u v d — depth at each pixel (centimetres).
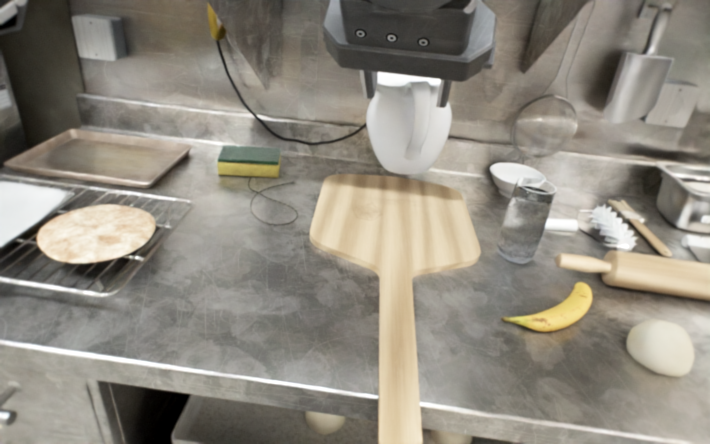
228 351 56.8
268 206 89.3
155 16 103.2
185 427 80.2
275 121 110.0
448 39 29.6
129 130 115.0
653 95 93.8
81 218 71.9
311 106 109.6
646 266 73.0
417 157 42.2
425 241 81.4
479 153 108.7
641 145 106.4
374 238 80.7
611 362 61.2
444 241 82.0
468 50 30.9
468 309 67.9
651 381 58.9
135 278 67.2
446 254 78.2
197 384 54.7
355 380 54.7
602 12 93.9
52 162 96.9
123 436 68.6
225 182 96.5
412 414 50.0
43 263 68.2
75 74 111.1
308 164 108.5
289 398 54.3
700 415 54.9
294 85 107.7
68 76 111.5
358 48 31.9
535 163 108.6
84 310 60.7
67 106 115.4
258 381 53.5
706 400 57.0
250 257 74.2
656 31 87.1
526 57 97.7
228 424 84.7
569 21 76.1
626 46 96.6
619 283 74.2
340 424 85.1
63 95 114.1
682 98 95.4
